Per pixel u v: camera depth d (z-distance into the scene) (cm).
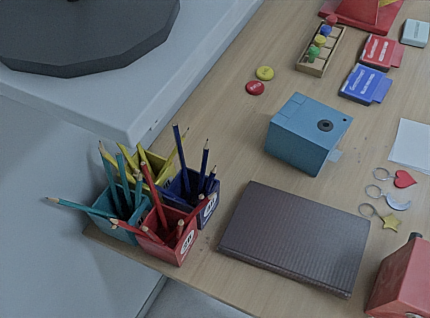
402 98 76.2
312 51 75.1
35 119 40.3
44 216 49.8
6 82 23.3
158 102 23.5
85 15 24.7
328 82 77.9
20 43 23.3
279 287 57.1
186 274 57.8
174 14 25.8
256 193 62.6
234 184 65.7
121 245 59.9
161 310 126.2
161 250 53.3
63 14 24.7
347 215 61.0
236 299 56.1
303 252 57.7
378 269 58.8
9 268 48.0
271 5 89.7
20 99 24.3
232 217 60.3
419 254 48.0
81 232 60.9
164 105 24.5
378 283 55.2
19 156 40.7
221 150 69.1
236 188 65.3
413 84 78.1
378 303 51.1
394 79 78.7
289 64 80.2
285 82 77.7
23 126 39.2
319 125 60.1
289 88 76.9
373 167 68.0
